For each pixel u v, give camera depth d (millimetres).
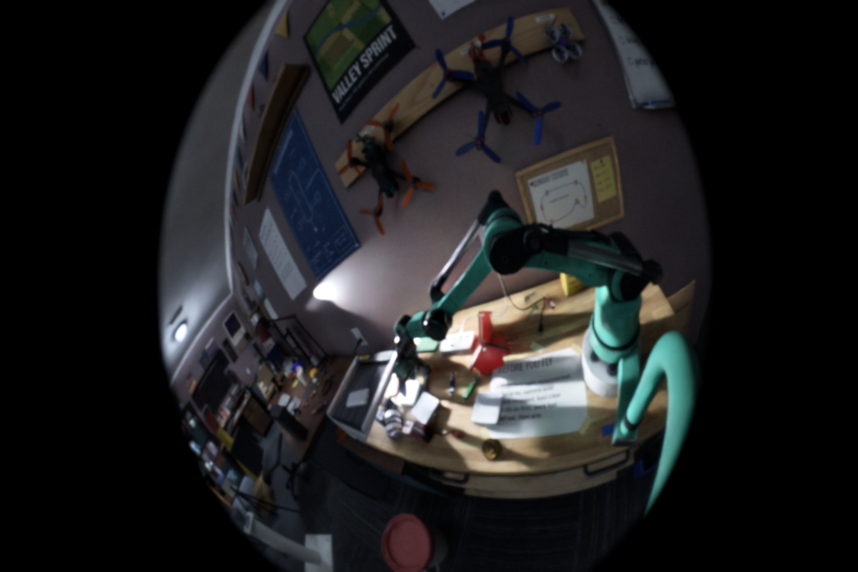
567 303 458
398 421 455
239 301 2565
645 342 227
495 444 320
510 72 334
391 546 556
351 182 605
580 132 339
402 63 387
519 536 511
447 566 512
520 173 446
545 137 387
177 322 728
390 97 446
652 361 80
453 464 333
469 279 321
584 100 291
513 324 533
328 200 682
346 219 700
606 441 186
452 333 659
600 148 326
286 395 1262
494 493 676
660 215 297
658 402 137
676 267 311
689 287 277
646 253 377
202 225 776
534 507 595
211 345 1947
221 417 1589
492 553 498
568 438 243
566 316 433
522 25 242
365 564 573
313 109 503
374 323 964
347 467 881
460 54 332
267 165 671
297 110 511
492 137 436
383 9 292
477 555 519
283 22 264
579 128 336
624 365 190
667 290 368
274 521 807
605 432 198
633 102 203
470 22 286
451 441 378
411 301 803
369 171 581
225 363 2203
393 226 658
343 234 740
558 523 451
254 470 883
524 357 435
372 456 688
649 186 288
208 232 933
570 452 222
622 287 170
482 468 298
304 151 599
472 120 429
